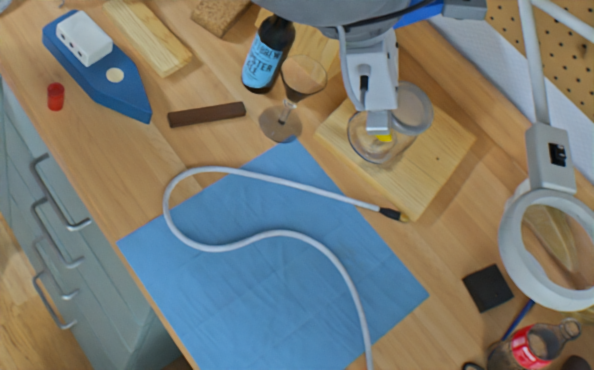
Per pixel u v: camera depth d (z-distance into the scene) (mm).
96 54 1056
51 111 1045
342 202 999
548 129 681
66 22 1077
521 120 1041
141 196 974
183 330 860
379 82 650
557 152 653
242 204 981
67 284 1403
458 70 1109
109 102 1046
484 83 1080
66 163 996
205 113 1059
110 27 1160
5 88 1216
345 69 570
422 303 912
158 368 1530
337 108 1084
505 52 1061
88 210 989
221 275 912
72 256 1270
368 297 911
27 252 1646
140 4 1175
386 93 660
